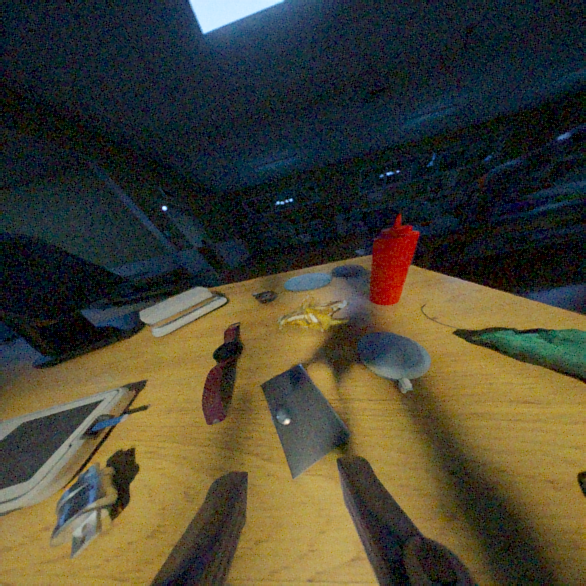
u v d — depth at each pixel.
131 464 0.140
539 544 0.074
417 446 0.112
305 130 2.952
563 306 0.907
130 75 1.453
